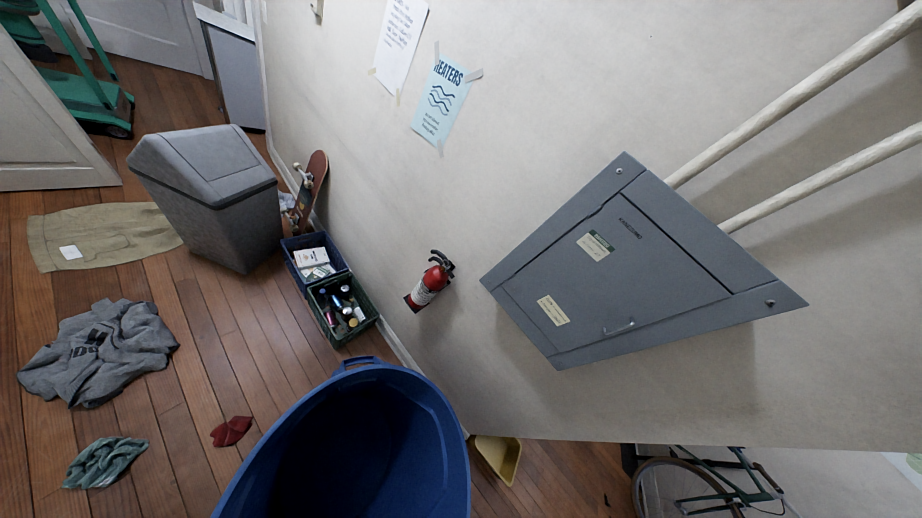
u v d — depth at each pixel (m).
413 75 0.619
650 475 1.694
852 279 0.260
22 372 0.583
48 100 0.742
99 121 1.099
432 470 0.659
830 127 0.238
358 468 0.887
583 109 0.396
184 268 1.015
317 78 0.971
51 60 0.962
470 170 0.606
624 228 0.337
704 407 0.417
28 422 0.558
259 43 1.265
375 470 0.924
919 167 0.210
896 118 0.210
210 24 1.250
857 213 0.244
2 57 0.628
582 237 0.384
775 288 0.251
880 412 0.275
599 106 0.379
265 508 0.574
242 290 1.104
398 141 0.753
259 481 0.465
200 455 0.699
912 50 0.194
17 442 0.532
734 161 0.297
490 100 0.504
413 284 0.991
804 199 0.267
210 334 0.921
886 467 1.004
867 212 0.239
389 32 0.619
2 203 0.787
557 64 0.397
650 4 0.297
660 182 0.293
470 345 0.870
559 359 0.503
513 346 0.719
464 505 0.505
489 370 0.845
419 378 0.656
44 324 0.677
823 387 0.304
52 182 0.883
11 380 0.582
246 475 0.382
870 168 0.229
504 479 1.092
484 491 1.098
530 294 0.495
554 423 0.713
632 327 0.375
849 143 0.233
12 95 0.684
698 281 0.296
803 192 0.242
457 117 0.575
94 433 0.609
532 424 0.788
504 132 0.510
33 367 0.603
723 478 1.215
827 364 0.295
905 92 0.203
